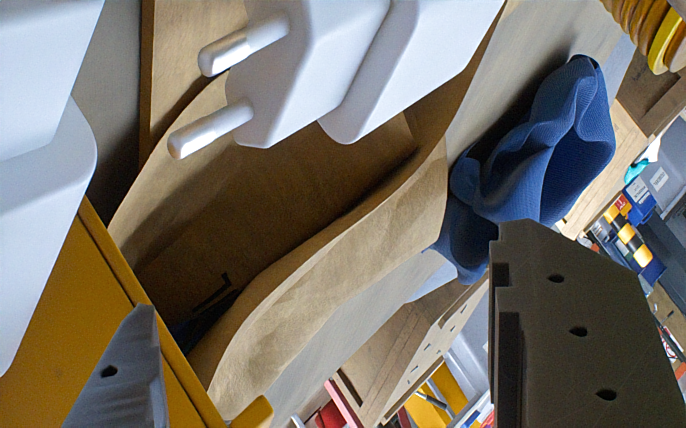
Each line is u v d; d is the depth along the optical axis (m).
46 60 0.124
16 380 0.164
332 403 7.920
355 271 0.354
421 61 0.199
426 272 0.691
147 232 0.261
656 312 11.929
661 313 11.936
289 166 0.279
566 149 0.577
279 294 0.285
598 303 0.112
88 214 0.179
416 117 0.295
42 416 0.163
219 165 0.267
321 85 0.187
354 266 0.352
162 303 0.297
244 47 0.166
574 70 0.523
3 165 0.131
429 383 7.798
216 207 0.282
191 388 0.171
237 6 0.220
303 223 0.290
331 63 0.183
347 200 0.285
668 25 0.333
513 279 0.117
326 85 0.189
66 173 0.136
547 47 0.506
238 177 0.279
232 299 0.319
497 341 0.114
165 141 0.230
